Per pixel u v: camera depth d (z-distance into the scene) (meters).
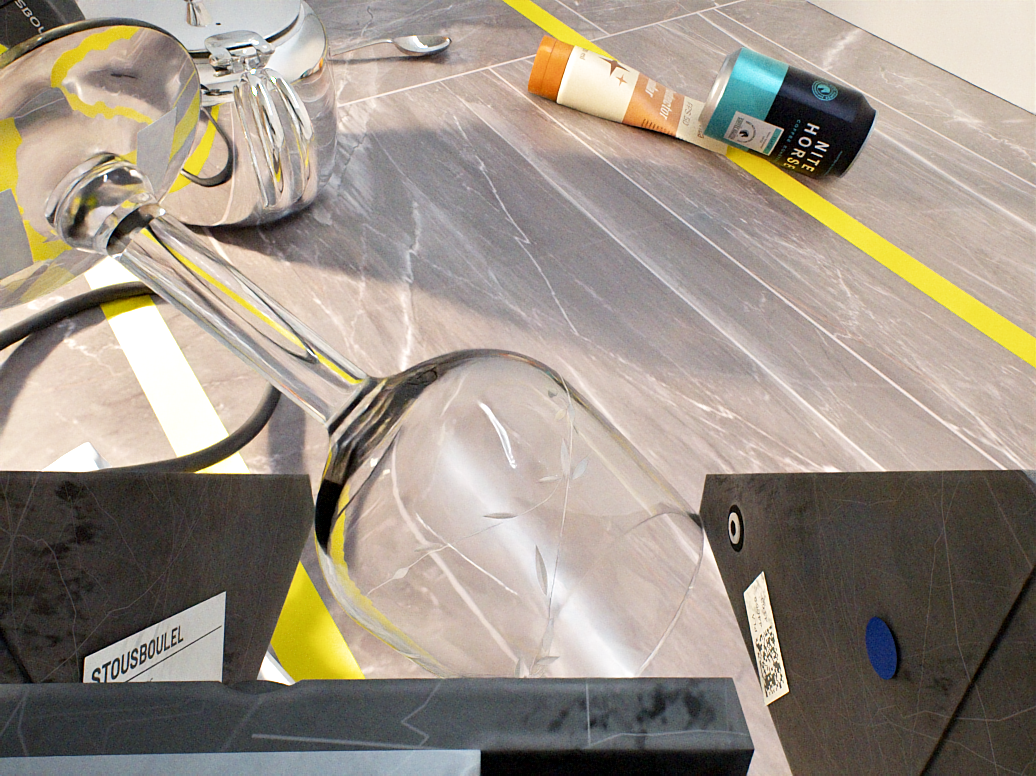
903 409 0.361
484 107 0.514
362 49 0.553
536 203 0.446
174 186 0.365
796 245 0.441
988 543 0.060
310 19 0.367
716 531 0.137
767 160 0.502
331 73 0.381
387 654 0.261
